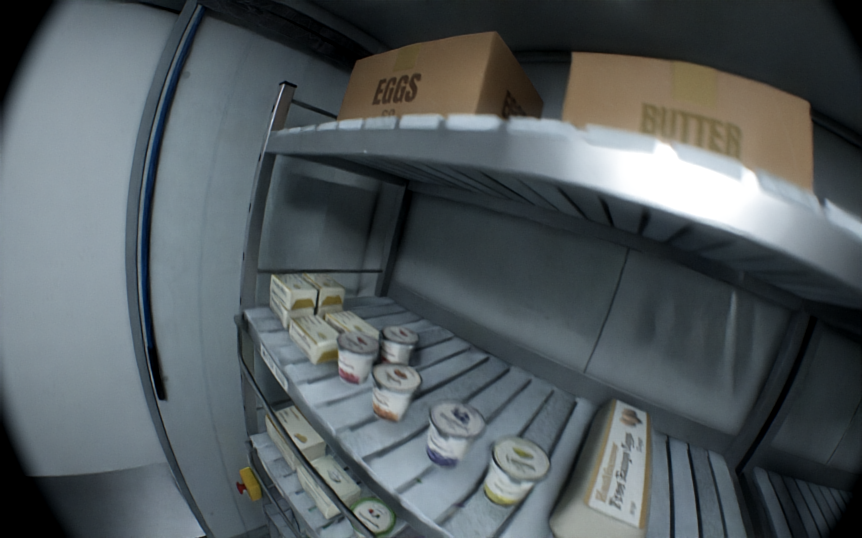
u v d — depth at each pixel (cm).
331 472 52.4
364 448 29.5
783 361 26.7
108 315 39.0
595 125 24.1
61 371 25.2
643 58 20.3
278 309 51.8
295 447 35.5
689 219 12.3
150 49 30.5
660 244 43.7
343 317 54.6
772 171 13.5
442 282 76.6
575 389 54.2
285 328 50.5
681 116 18.7
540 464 25.0
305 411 35.1
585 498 20.0
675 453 35.3
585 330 55.2
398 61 38.2
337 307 59.3
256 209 48.6
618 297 51.4
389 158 26.1
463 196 68.6
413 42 68.5
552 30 48.3
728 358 36.8
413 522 23.2
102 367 37.2
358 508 44.1
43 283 21.5
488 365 59.7
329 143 31.3
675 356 43.7
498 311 67.1
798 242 7.7
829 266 6.2
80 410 29.0
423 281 80.3
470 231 71.8
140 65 30.4
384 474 26.5
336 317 53.6
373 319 67.5
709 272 37.9
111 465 34.7
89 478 25.3
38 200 17.8
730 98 15.3
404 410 35.3
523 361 61.5
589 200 32.5
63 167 22.3
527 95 40.1
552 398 51.1
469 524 22.0
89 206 30.9
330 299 57.1
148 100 31.8
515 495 23.6
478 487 64.6
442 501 24.6
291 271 60.1
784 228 8.3
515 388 52.5
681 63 17.8
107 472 32.5
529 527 22.2
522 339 63.4
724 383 36.7
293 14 44.9
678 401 42.2
